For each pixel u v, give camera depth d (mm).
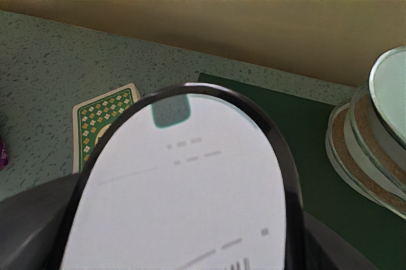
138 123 79
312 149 211
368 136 145
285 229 75
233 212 74
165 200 74
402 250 181
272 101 239
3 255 58
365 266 81
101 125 220
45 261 78
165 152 77
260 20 256
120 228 71
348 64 271
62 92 260
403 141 101
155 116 80
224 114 83
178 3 272
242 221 74
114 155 76
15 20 330
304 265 74
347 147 163
